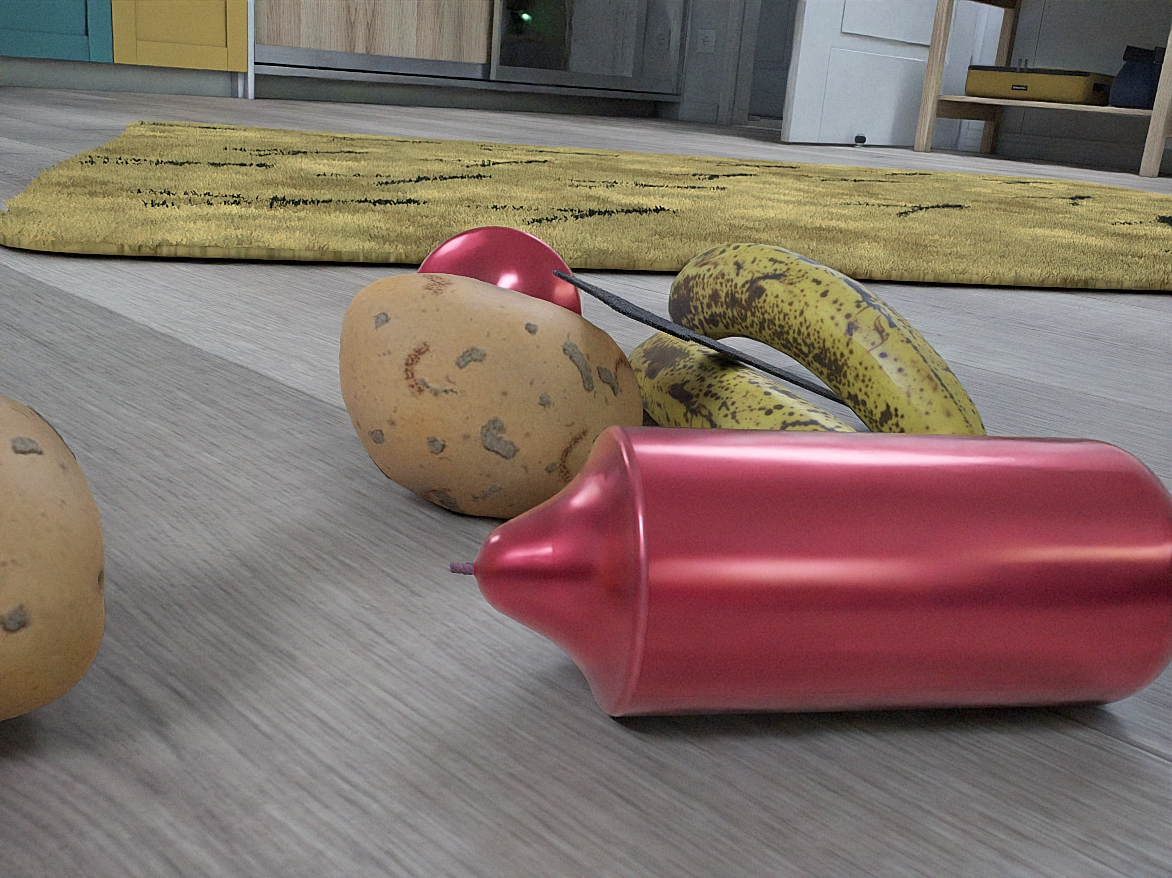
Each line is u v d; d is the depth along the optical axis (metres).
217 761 0.216
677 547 0.213
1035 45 3.555
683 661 0.216
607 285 0.753
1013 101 3.193
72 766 0.211
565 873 0.194
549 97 4.190
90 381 0.449
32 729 0.222
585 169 1.511
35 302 0.574
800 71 3.049
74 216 0.761
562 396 0.323
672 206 1.142
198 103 2.733
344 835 0.199
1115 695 0.244
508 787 0.216
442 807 0.208
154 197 0.889
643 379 0.417
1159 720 0.260
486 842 0.200
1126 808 0.225
